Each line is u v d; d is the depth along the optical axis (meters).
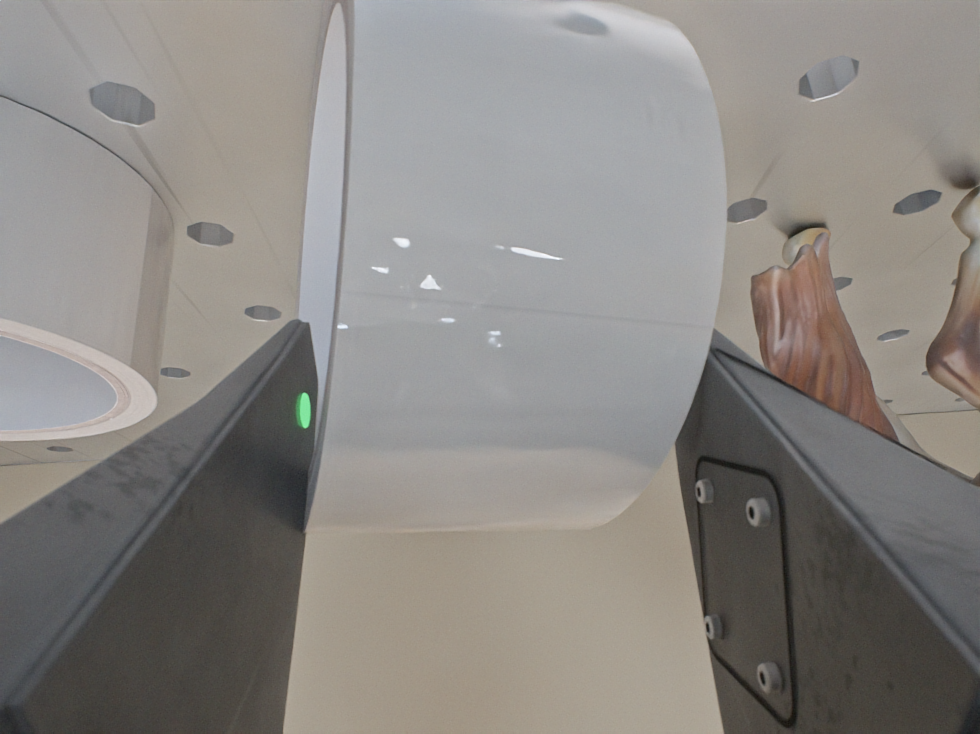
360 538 0.386
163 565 0.064
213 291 0.223
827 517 0.064
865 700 0.059
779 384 0.083
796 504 0.070
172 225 0.186
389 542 0.386
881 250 0.227
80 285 0.145
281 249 0.203
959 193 0.198
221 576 0.075
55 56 0.134
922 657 0.052
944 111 0.165
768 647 0.078
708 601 0.097
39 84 0.140
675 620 0.374
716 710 0.359
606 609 0.375
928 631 0.051
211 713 0.073
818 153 0.177
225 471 0.076
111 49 0.133
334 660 0.364
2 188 0.137
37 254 0.138
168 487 0.067
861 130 0.169
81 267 0.146
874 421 0.156
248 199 0.179
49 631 0.051
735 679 0.088
